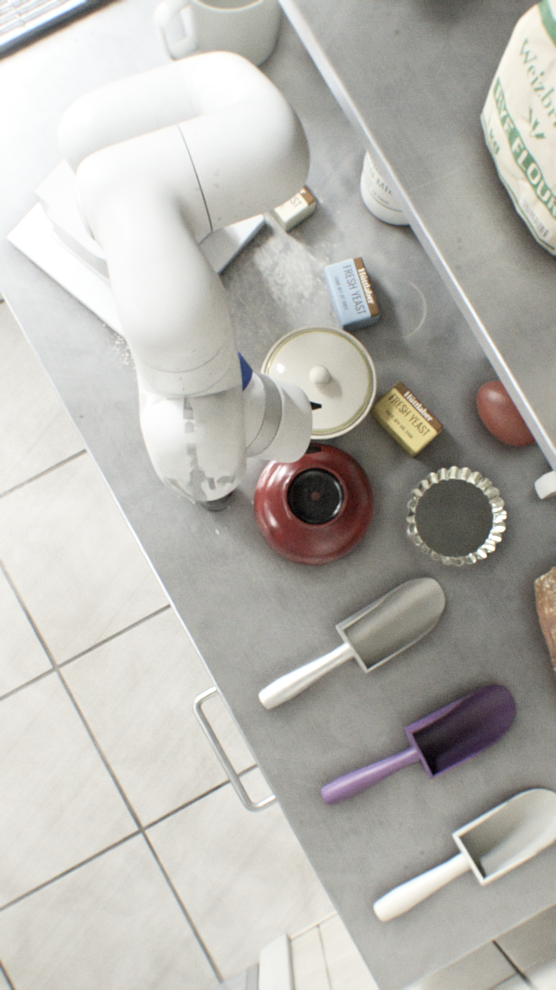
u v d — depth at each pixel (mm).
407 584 1354
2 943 2193
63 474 2294
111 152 960
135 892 2205
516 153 775
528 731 1356
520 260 841
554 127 715
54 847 2214
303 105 1440
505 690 1355
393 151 849
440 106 853
